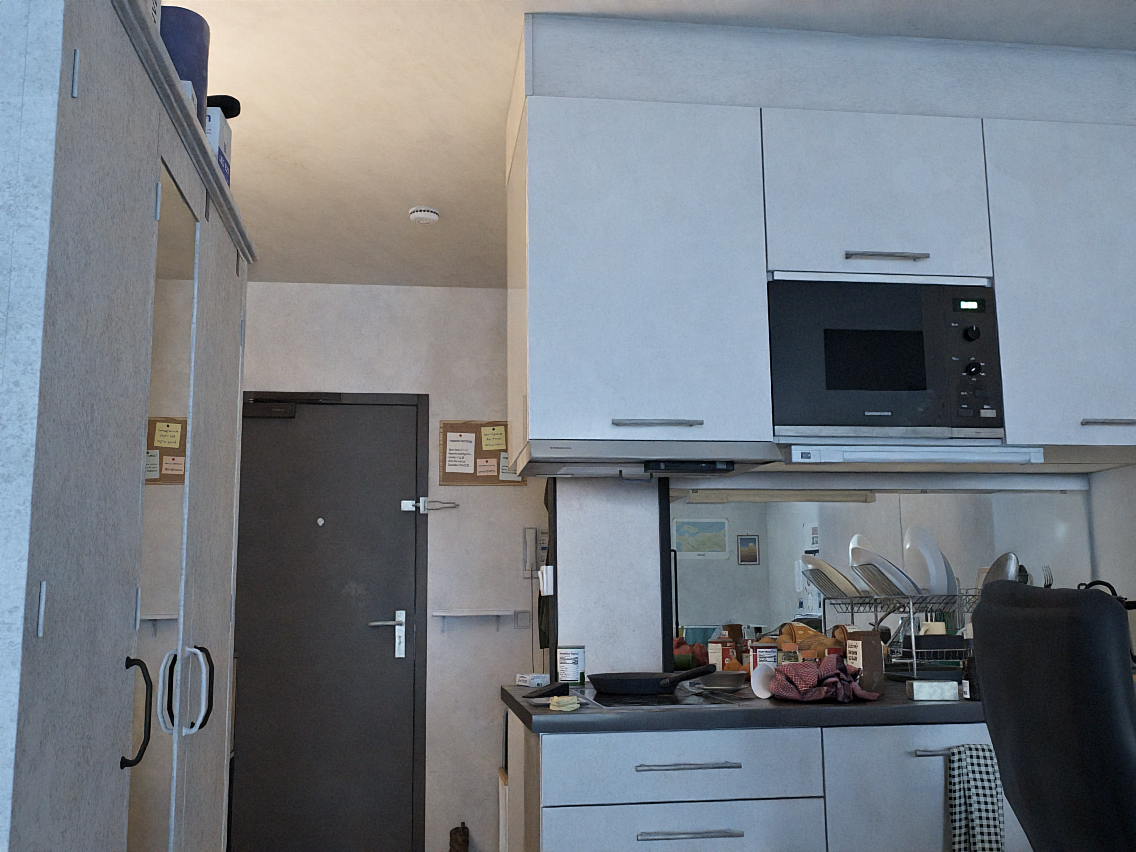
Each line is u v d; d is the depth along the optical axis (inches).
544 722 89.15
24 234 44.80
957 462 111.35
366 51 117.20
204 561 78.58
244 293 94.50
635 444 103.35
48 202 45.14
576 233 106.83
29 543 43.06
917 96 114.69
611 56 110.76
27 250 44.72
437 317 202.63
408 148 142.07
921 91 114.84
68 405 47.89
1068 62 117.76
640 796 90.02
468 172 150.14
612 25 111.31
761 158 110.71
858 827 92.01
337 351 199.17
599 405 104.45
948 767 93.84
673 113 110.18
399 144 140.82
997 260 112.43
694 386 106.00
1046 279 112.84
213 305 80.94
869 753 93.12
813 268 109.58
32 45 46.07
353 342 199.82
